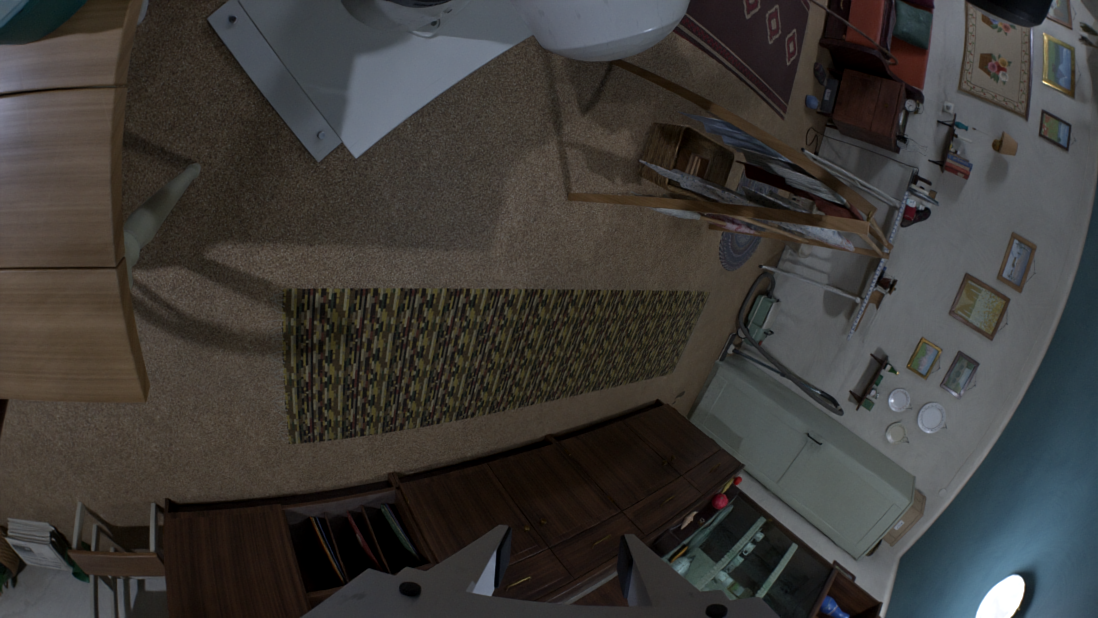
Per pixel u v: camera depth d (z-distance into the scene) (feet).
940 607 2.839
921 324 6.699
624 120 4.589
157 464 2.829
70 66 0.369
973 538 3.345
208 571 2.509
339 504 4.257
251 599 2.509
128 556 2.077
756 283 9.134
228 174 2.496
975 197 5.430
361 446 4.486
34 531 1.448
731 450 9.311
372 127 1.495
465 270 4.282
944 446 5.830
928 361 6.472
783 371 8.672
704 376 9.978
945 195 6.087
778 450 8.288
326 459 4.247
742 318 9.337
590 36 0.593
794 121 7.217
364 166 3.177
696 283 7.371
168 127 2.020
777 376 9.846
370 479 4.816
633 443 6.939
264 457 3.700
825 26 6.576
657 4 0.543
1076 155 2.817
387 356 4.154
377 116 1.485
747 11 4.917
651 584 0.365
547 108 3.940
